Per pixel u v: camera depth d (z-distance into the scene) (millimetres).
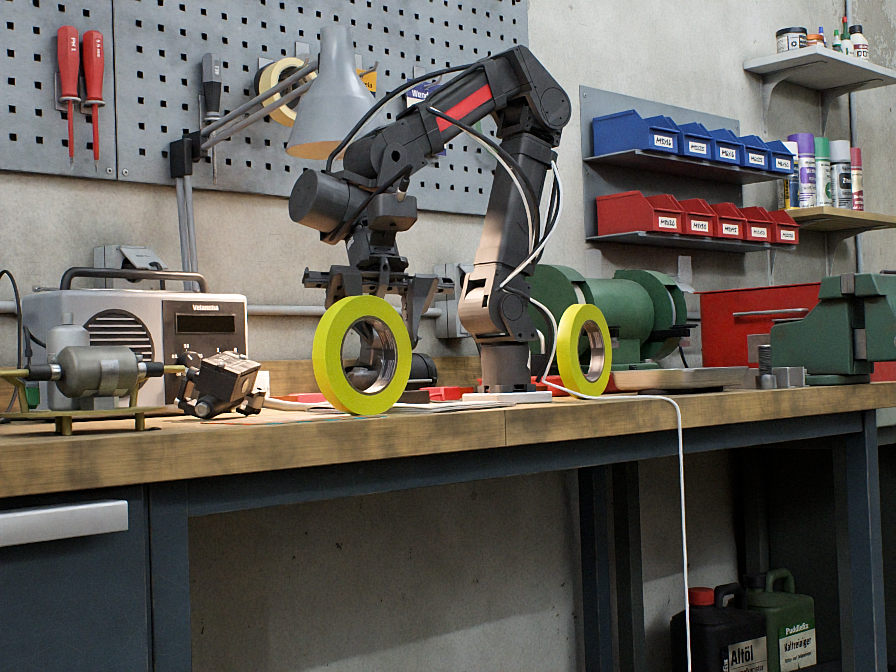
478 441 1282
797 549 2805
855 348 1885
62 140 1720
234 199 1923
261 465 1085
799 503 2801
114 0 1773
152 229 1816
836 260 3311
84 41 1715
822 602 2762
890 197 3560
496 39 2355
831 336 1894
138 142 1790
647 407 1496
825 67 3024
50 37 1699
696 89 2864
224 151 1897
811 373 1919
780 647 2574
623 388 1710
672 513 2721
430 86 2179
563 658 2436
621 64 2660
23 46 1671
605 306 2145
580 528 2428
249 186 1928
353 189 1373
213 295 1521
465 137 2282
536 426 1349
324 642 2011
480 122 2285
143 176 1794
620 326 2070
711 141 2628
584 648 2484
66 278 1422
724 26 2963
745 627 2465
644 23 2728
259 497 1148
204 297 1509
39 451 938
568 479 2471
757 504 2832
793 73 3017
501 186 1530
